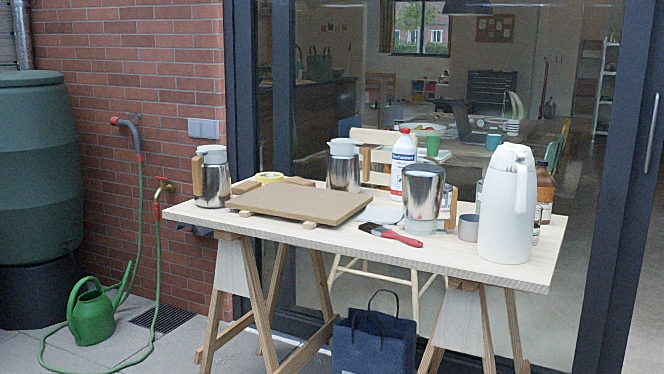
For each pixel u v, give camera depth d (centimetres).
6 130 233.2
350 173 197.0
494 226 140.5
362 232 163.7
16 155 236.1
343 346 202.8
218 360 238.5
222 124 244.7
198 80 244.5
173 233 273.1
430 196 156.9
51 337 253.0
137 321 269.3
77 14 268.9
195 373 228.8
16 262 249.8
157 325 266.2
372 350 197.8
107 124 276.6
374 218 174.1
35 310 258.2
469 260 144.0
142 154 270.3
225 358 240.1
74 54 276.1
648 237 396.4
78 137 265.9
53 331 255.9
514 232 139.0
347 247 152.3
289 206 175.5
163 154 264.0
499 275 135.0
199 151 176.9
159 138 262.8
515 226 138.5
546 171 168.9
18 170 238.1
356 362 201.8
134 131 261.4
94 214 297.0
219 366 234.1
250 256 180.3
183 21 240.8
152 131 263.8
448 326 150.1
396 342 193.6
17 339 250.4
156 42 250.3
